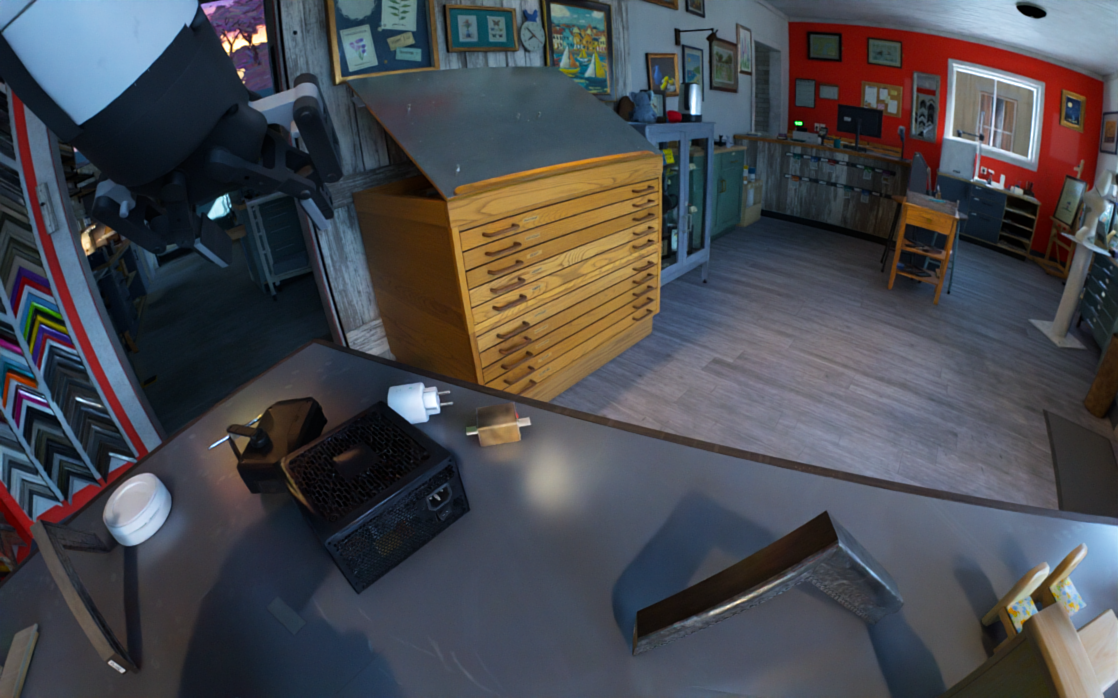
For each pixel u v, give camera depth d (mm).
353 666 301
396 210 1575
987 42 3020
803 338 2369
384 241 1773
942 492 390
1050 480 1151
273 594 356
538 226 1631
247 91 147
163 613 309
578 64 2589
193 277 4812
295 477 387
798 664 277
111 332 1327
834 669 264
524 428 573
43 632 226
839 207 4024
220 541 406
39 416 1036
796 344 2318
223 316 3377
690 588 271
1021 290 2844
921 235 3114
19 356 929
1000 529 322
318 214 233
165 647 276
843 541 213
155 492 423
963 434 1524
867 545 360
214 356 2707
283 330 2971
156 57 87
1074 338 2028
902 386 1889
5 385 874
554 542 418
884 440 1595
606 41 2671
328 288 2022
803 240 3961
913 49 3859
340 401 648
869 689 239
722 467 485
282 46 1405
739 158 3814
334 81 1619
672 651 309
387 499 366
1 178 694
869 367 2062
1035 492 1135
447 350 1733
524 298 1630
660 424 1855
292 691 271
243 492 478
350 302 2085
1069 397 1538
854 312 2608
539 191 1558
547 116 1812
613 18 2669
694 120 2487
